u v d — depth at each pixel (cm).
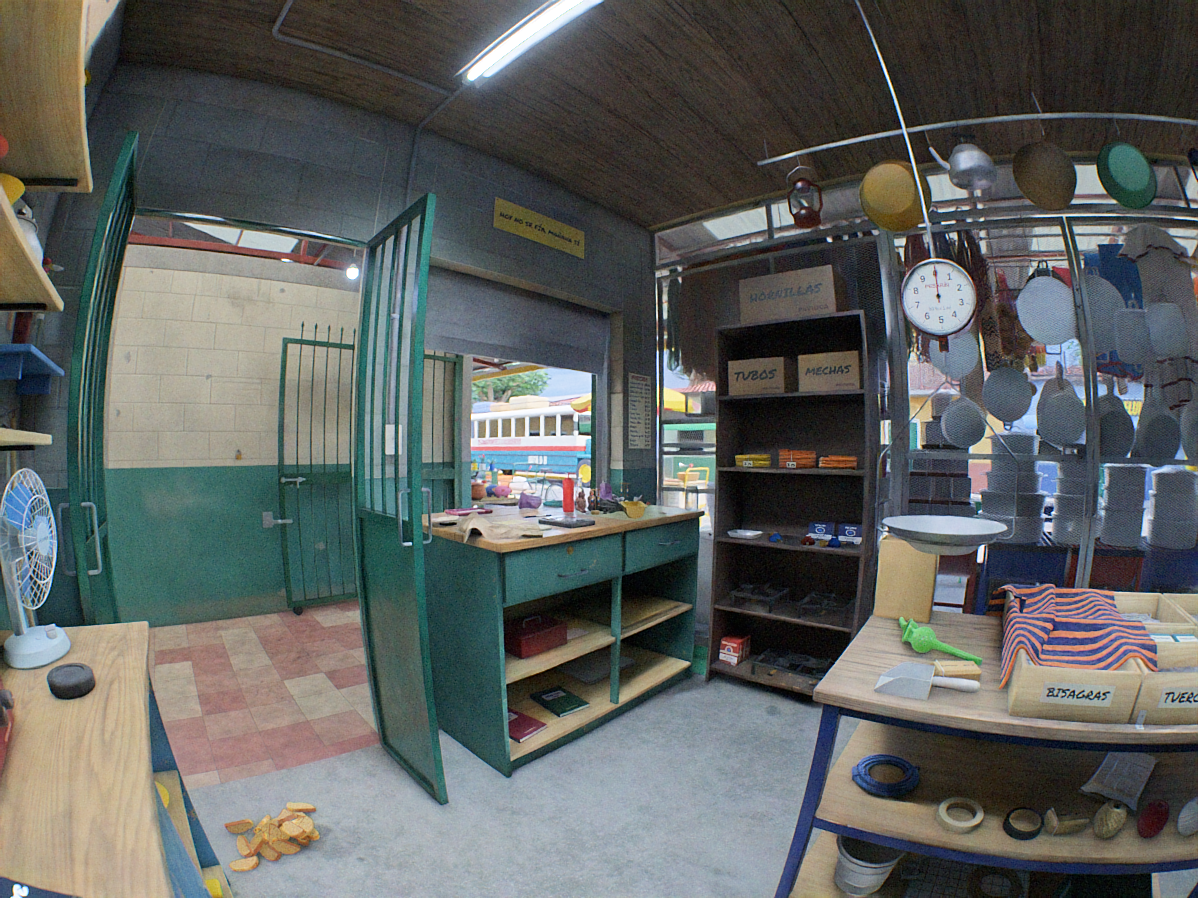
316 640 283.0
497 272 220.9
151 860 23.6
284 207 145.6
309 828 111.7
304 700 204.3
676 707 223.1
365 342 169.4
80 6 17.2
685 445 302.0
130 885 19.1
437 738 142.7
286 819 112.1
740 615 267.8
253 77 122.2
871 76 131.5
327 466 357.8
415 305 137.5
